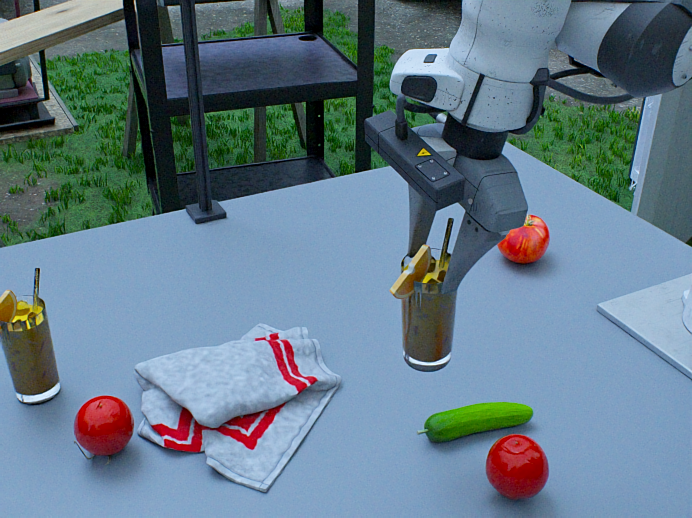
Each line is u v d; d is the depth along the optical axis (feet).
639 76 2.220
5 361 3.738
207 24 18.337
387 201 5.166
